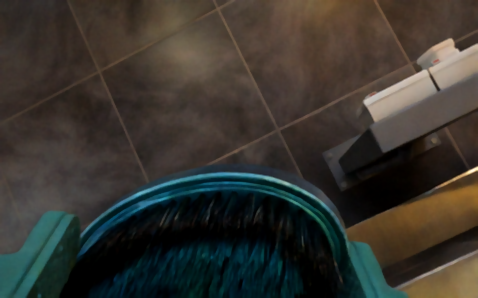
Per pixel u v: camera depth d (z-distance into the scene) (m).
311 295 0.145
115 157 1.090
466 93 0.513
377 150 0.536
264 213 0.134
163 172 1.071
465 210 0.783
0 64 1.156
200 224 0.137
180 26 1.099
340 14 1.048
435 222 0.788
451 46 0.570
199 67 1.083
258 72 1.062
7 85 1.148
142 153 1.082
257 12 1.076
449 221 0.785
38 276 0.117
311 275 0.136
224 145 1.056
